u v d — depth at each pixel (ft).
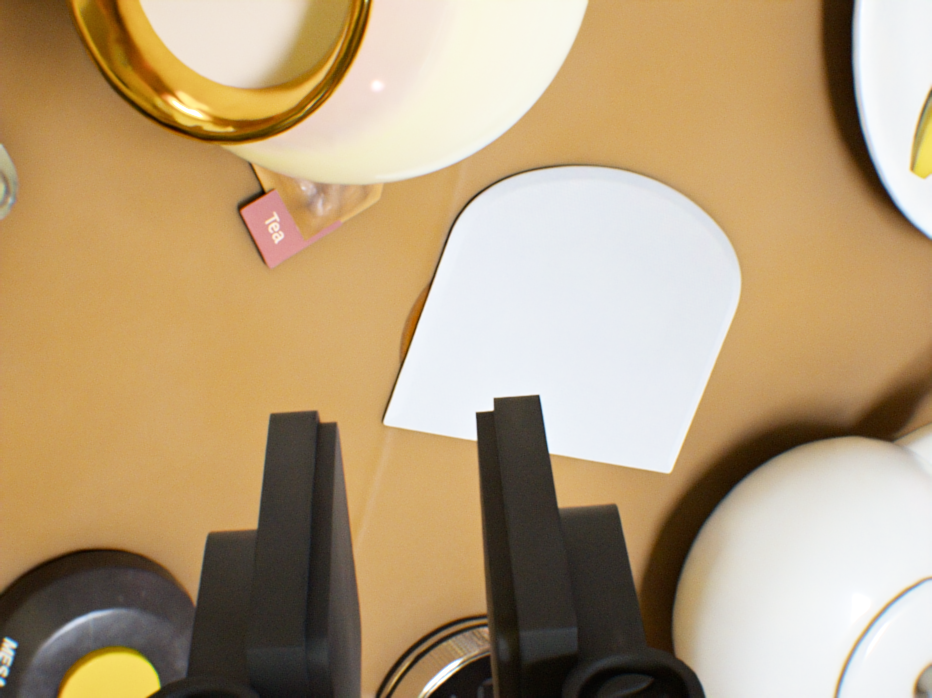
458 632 1.686
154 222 1.360
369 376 1.533
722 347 1.756
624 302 1.648
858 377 1.890
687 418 1.758
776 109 1.668
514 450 0.511
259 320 1.449
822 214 1.759
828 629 1.638
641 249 1.634
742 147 1.663
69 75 1.273
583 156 1.564
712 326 1.724
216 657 0.470
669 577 1.851
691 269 1.678
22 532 1.405
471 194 1.514
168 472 1.459
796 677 1.652
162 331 1.403
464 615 1.710
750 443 1.836
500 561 0.468
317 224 1.401
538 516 0.480
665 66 1.573
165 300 1.393
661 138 1.604
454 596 1.693
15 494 1.388
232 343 1.443
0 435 1.360
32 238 1.309
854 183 1.766
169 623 1.440
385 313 1.515
